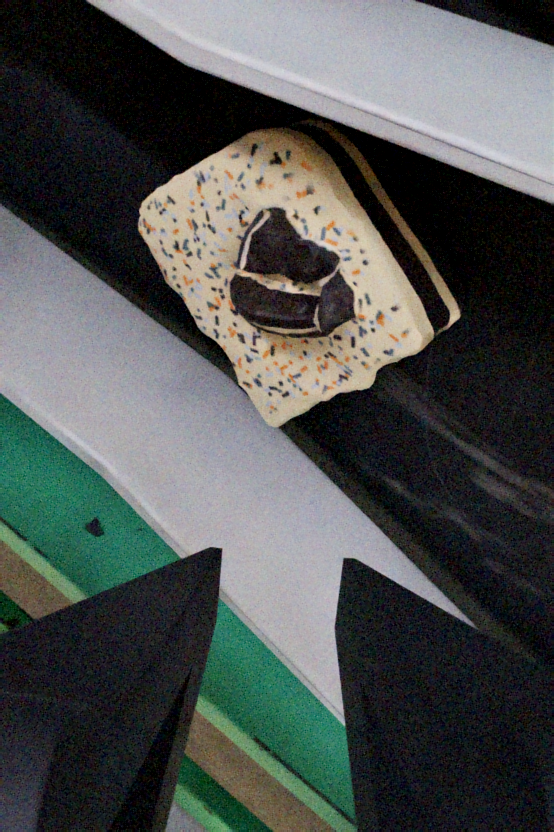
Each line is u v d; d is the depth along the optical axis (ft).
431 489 1.237
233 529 1.195
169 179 1.243
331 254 0.961
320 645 1.162
